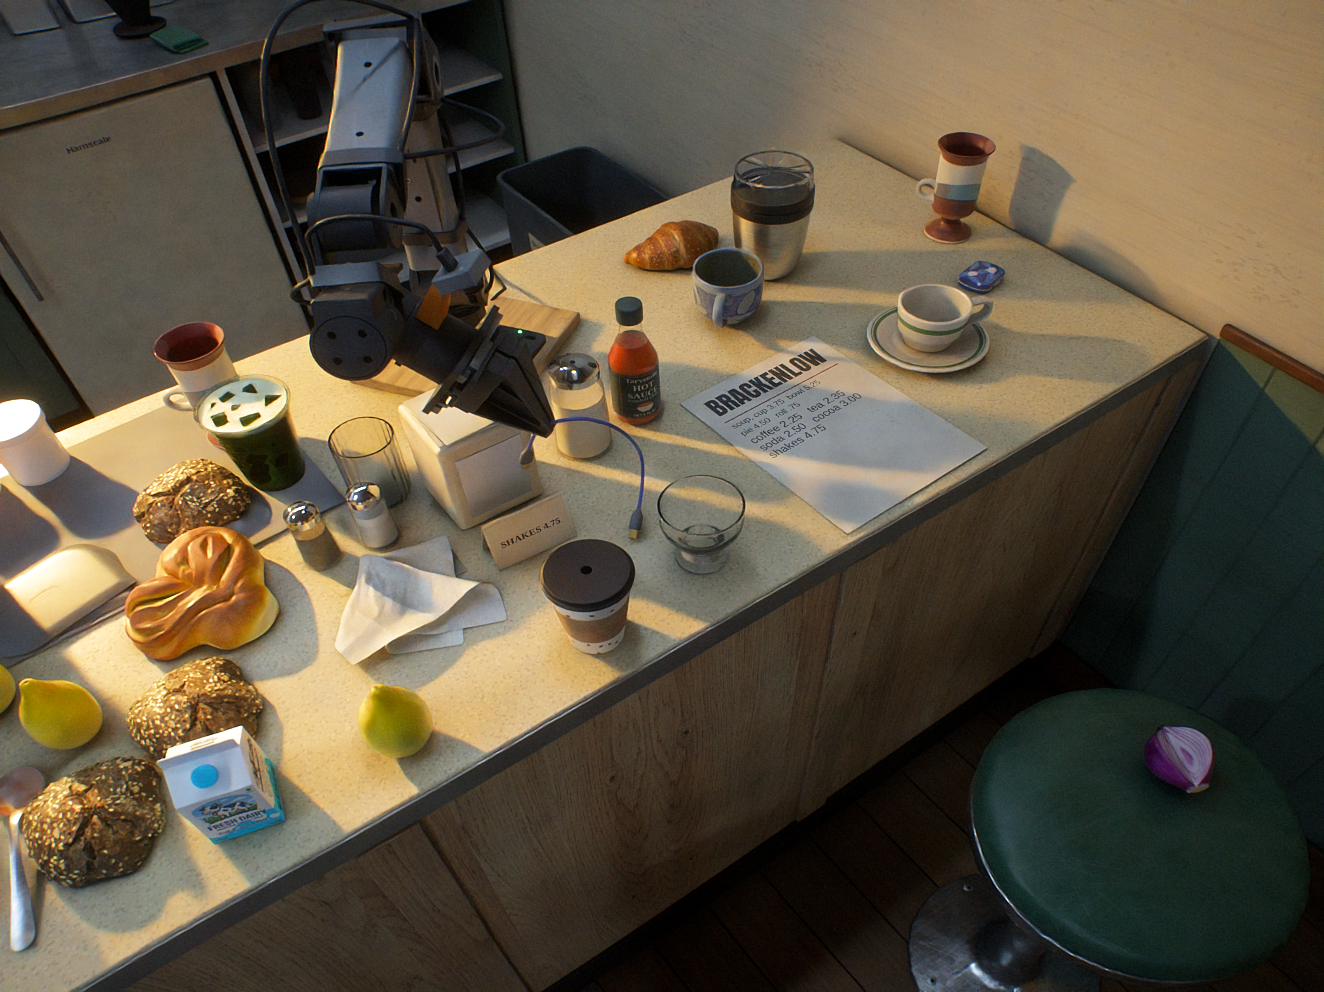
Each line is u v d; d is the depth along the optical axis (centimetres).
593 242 143.7
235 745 76.9
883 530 104.5
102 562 101.8
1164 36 111.1
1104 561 163.5
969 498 113.6
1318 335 114.0
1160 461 143.3
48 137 194.9
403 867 90.3
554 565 87.7
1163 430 138.1
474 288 79.3
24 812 83.6
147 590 94.8
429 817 88.3
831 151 160.7
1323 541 126.9
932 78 142.3
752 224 127.4
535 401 88.0
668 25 187.1
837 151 160.7
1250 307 119.6
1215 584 146.1
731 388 119.9
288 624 97.2
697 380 121.5
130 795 81.9
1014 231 144.5
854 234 143.4
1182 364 125.8
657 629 95.6
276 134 228.9
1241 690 151.9
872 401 117.6
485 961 119.9
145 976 77.6
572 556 88.4
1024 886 101.1
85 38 208.7
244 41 204.0
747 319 129.9
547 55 230.8
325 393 121.6
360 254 270.6
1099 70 120.1
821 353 124.2
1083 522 146.8
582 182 234.8
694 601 97.8
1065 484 130.4
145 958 75.9
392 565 98.0
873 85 152.5
